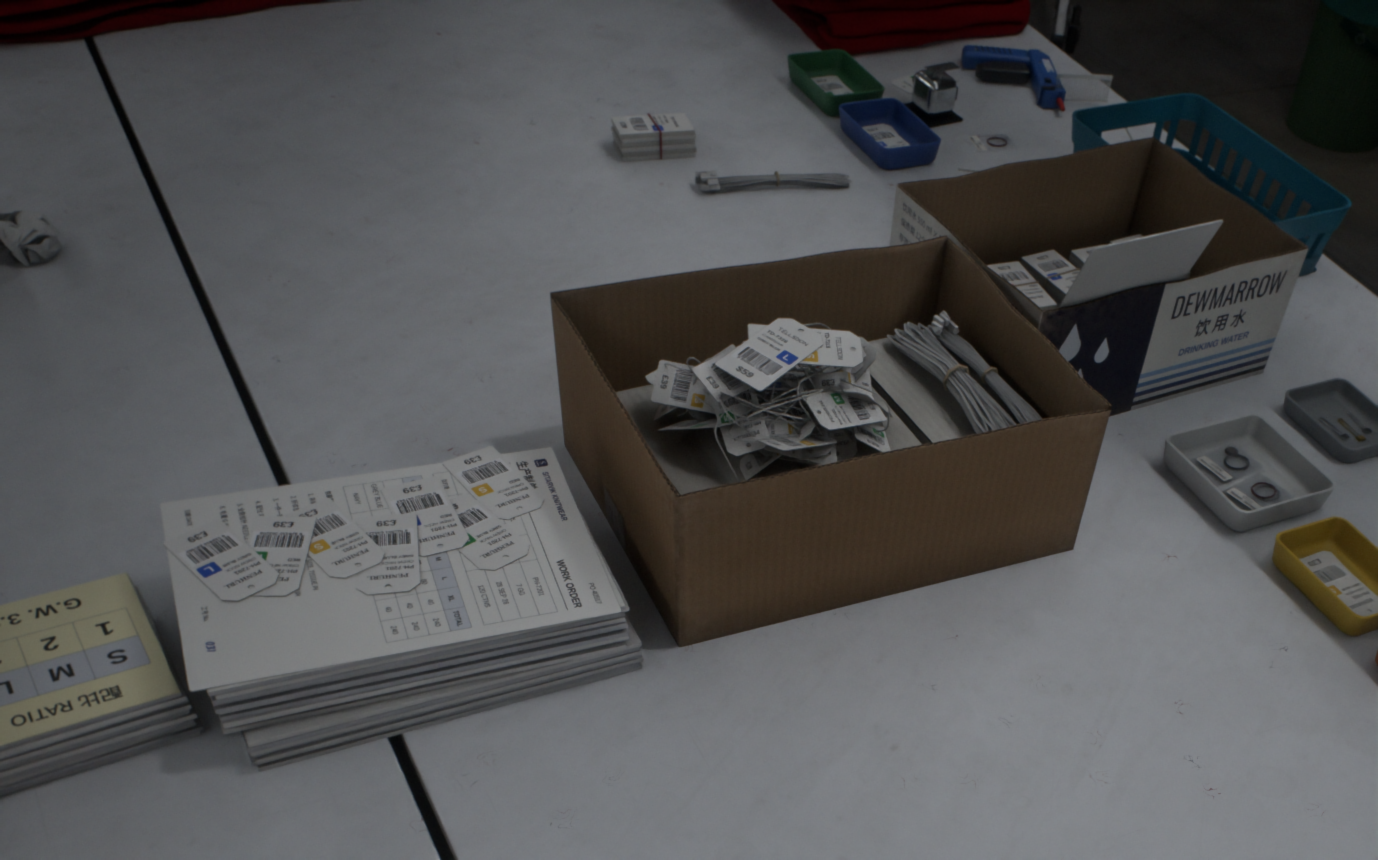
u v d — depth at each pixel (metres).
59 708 0.936
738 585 1.078
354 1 1.776
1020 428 1.088
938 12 1.865
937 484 1.093
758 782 1.023
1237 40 4.358
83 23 1.651
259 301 1.337
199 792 0.961
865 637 1.134
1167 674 1.146
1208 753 1.093
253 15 1.720
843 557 1.109
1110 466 1.321
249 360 1.276
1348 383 1.422
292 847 0.940
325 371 1.279
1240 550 1.261
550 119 1.634
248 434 1.209
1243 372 1.437
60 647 0.971
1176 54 4.234
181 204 1.430
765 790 1.019
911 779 1.041
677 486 1.081
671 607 1.084
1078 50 4.171
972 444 1.077
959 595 1.179
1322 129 3.891
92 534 1.110
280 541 1.016
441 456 1.220
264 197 1.456
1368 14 3.697
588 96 1.682
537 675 1.034
